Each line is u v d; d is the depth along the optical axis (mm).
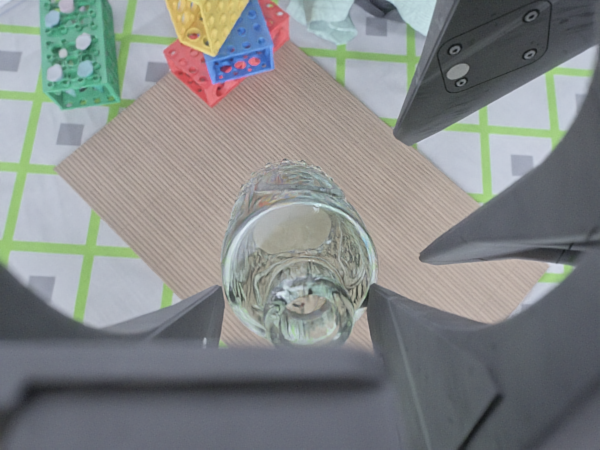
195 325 117
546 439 54
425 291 397
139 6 459
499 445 65
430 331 90
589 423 50
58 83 392
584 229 66
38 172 410
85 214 403
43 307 52
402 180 422
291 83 441
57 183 409
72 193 407
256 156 420
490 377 65
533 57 129
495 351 65
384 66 456
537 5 111
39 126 421
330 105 437
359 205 414
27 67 436
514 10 111
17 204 402
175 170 413
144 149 417
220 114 429
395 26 469
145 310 385
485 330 68
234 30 366
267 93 437
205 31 359
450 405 81
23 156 413
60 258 392
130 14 456
